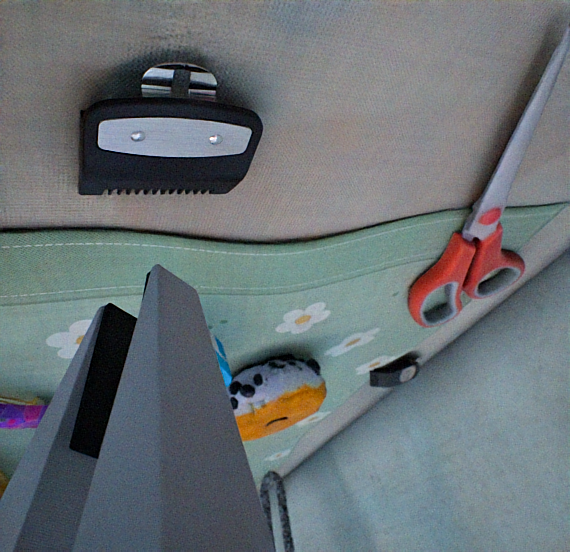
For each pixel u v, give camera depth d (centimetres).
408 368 41.0
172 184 15.4
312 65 14.3
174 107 12.6
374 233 22.9
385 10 13.6
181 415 6.6
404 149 18.9
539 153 22.1
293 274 23.8
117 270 19.2
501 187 21.5
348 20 13.5
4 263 16.9
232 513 5.9
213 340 25.8
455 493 46.5
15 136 13.3
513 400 40.1
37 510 7.2
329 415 50.9
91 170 13.6
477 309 37.5
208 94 13.4
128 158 13.6
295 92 15.0
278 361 30.9
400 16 13.9
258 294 24.4
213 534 5.4
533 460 38.9
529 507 39.5
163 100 12.5
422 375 49.4
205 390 7.5
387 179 20.1
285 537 58.7
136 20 11.7
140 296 21.3
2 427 23.4
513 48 16.3
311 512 72.1
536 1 15.0
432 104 17.3
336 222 21.6
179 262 20.0
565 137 21.7
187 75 13.3
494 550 42.9
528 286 38.2
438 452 48.2
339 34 13.8
